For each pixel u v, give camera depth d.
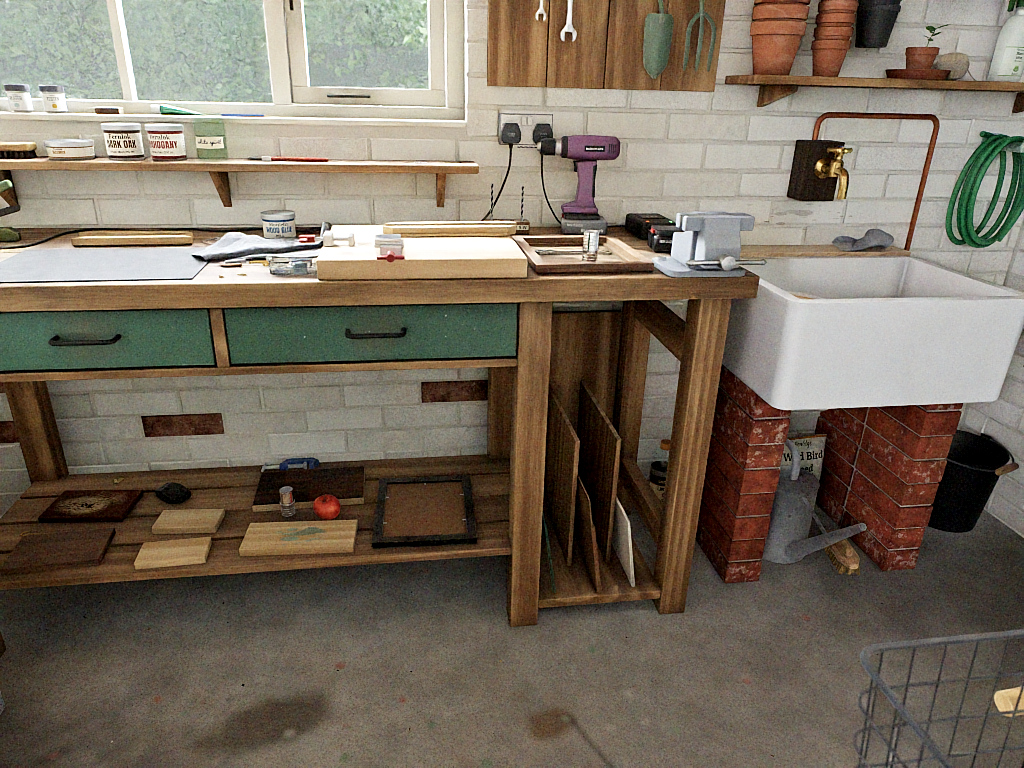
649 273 1.464
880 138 1.983
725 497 1.922
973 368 1.657
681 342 1.653
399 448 2.145
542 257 1.579
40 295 1.276
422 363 1.475
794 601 1.891
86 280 1.301
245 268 1.423
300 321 1.398
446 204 1.882
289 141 1.767
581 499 1.783
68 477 1.948
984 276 2.205
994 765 1.439
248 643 1.703
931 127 1.992
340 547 1.656
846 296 2.003
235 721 1.494
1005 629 1.810
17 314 1.316
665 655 1.698
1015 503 2.217
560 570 1.871
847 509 2.168
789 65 1.729
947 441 1.867
